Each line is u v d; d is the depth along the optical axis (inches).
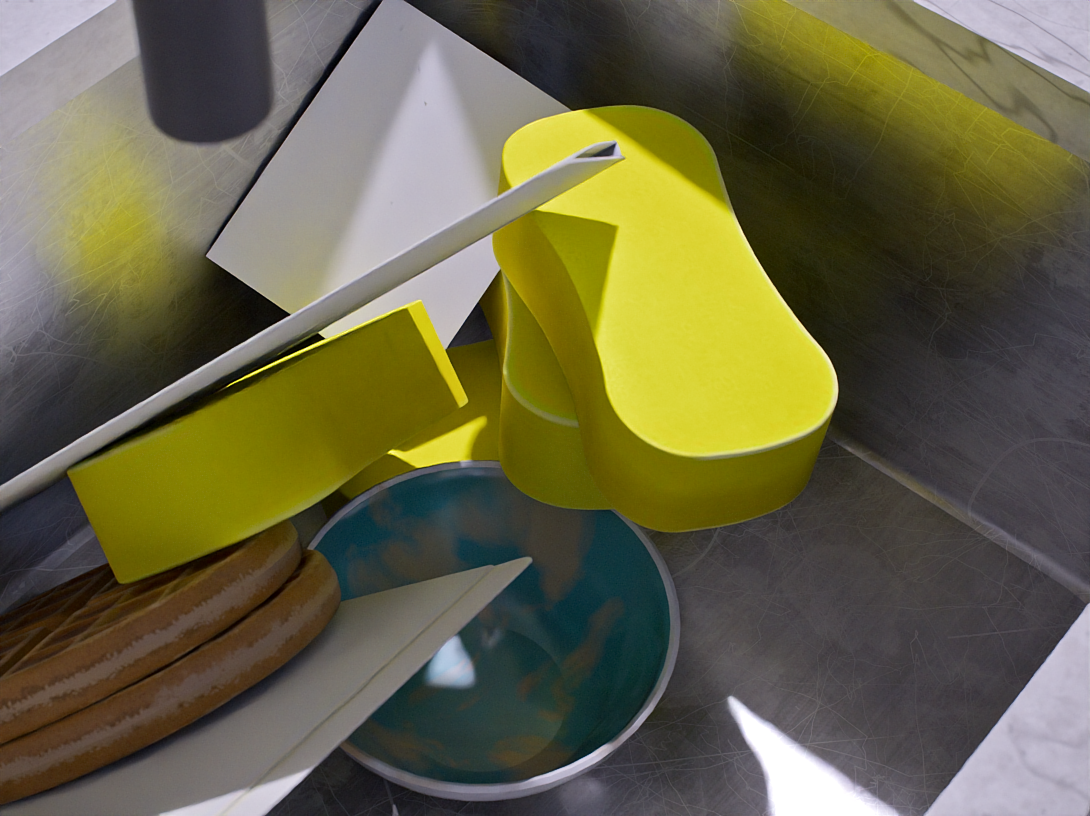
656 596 29.81
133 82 28.61
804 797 30.20
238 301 33.67
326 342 29.69
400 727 30.49
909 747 30.82
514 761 30.15
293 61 31.48
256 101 14.26
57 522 32.57
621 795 30.18
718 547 33.37
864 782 30.39
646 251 29.05
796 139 31.41
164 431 25.13
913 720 31.15
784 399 27.46
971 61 27.61
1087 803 19.16
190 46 13.58
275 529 26.22
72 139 28.16
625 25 32.54
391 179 32.22
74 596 27.96
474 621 31.81
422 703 30.80
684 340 27.98
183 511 25.32
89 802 22.64
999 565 33.21
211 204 31.67
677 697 31.38
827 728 31.04
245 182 32.11
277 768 21.39
